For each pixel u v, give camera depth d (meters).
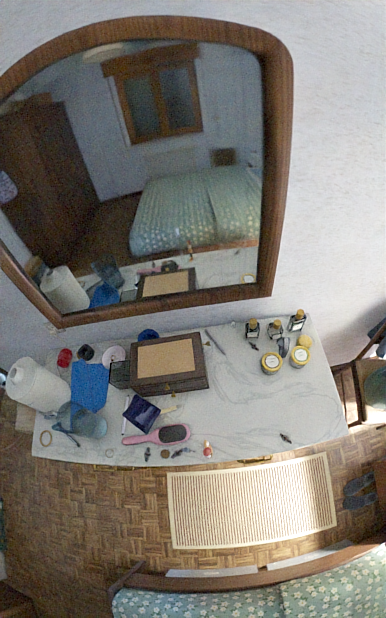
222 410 0.695
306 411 0.657
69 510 1.147
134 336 0.921
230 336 0.842
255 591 0.562
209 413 0.694
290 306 0.850
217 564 0.924
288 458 1.284
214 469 1.305
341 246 0.605
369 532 0.855
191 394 0.736
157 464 0.616
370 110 0.252
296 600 0.421
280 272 0.691
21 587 0.594
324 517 1.006
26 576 0.697
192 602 0.513
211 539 1.031
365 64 0.157
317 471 1.195
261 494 1.172
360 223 0.528
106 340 0.926
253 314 0.873
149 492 1.242
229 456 0.612
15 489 1.196
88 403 0.742
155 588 0.628
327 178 0.421
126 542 1.030
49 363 0.860
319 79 0.222
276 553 0.924
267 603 0.453
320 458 1.240
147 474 1.314
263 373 0.748
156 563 0.941
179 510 1.159
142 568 0.869
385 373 1.007
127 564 0.928
